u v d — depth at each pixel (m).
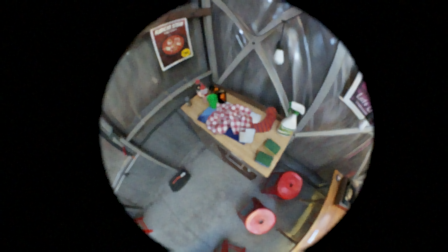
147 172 0.866
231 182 1.266
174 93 0.719
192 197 1.129
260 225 0.620
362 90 0.189
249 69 2.223
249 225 0.627
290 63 0.685
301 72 0.674
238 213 0.936
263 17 0.973
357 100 0.253
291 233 0.749
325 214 0.378
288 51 0.609
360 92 0.209
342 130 0.401
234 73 2.801
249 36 0.437
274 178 1.270
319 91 0.417
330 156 0.955
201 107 0.819
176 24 0.295
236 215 1.010
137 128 0.551
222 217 0.992
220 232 0.855
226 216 1.002
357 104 0.265
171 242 0.599
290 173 0.879
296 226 0.805
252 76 2.332
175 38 0.377
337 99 0.553
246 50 0.524
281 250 0.575
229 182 1.266
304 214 0.895
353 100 0.281
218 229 0.883
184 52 0.508
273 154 0.576
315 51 0.442
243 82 2.496
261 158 0.551
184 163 1.402
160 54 0.381
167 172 1.213
